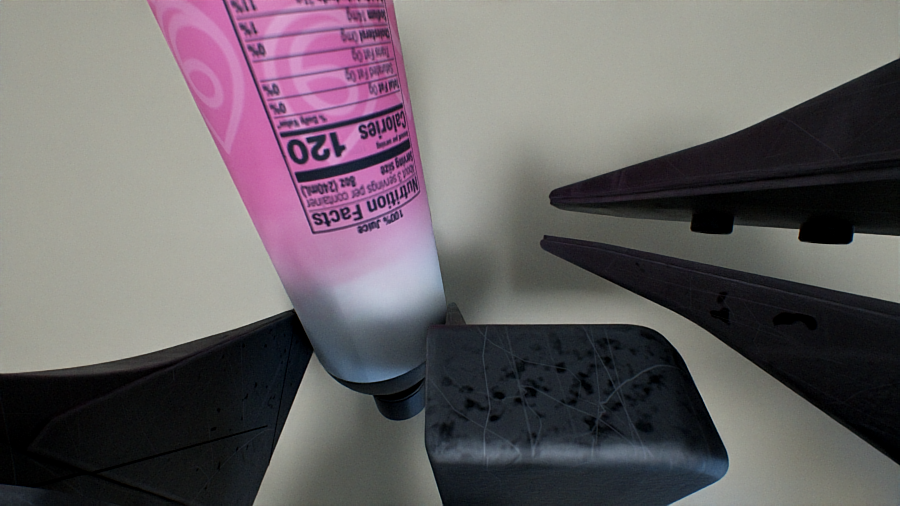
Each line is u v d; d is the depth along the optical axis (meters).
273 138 0.077
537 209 0.229
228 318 0.216
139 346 0.213
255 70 0.070
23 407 0.052
